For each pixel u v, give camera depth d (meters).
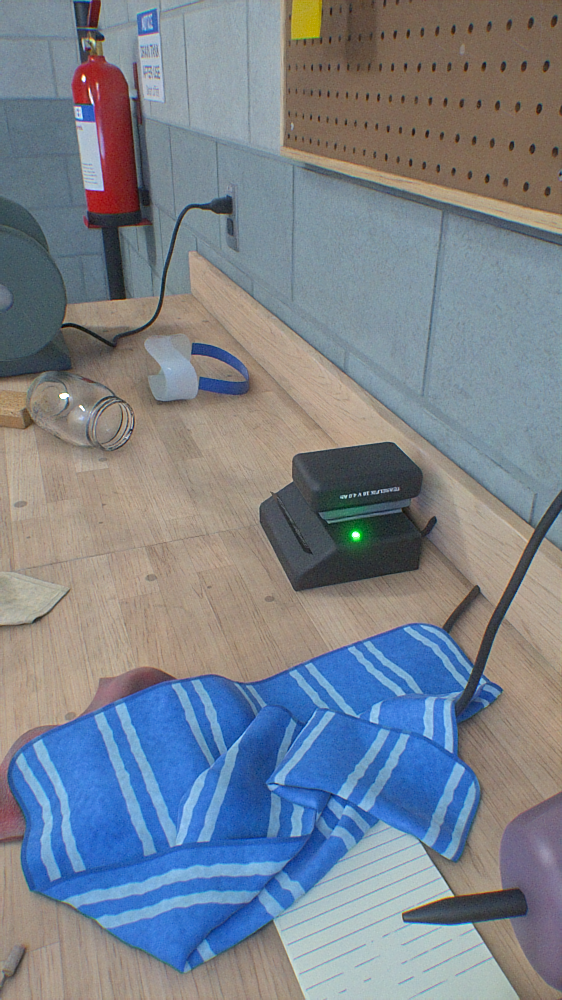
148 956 0.409
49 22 2.833
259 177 1.159
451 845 0.456
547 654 0.609
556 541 0.619
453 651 0.613
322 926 0.414
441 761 0.504
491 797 0.498
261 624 0.652
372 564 0.699
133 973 0.401
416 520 0.789
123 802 0.453
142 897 0.424
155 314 1.366
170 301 1.566
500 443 0.670
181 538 0.773
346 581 0.702
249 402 1.090
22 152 3.010
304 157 0.907
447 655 0.609
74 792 0.467
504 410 0.656
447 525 0.728
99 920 0.417
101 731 0.498
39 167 3.056
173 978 0.399
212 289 1.440
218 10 1.208
